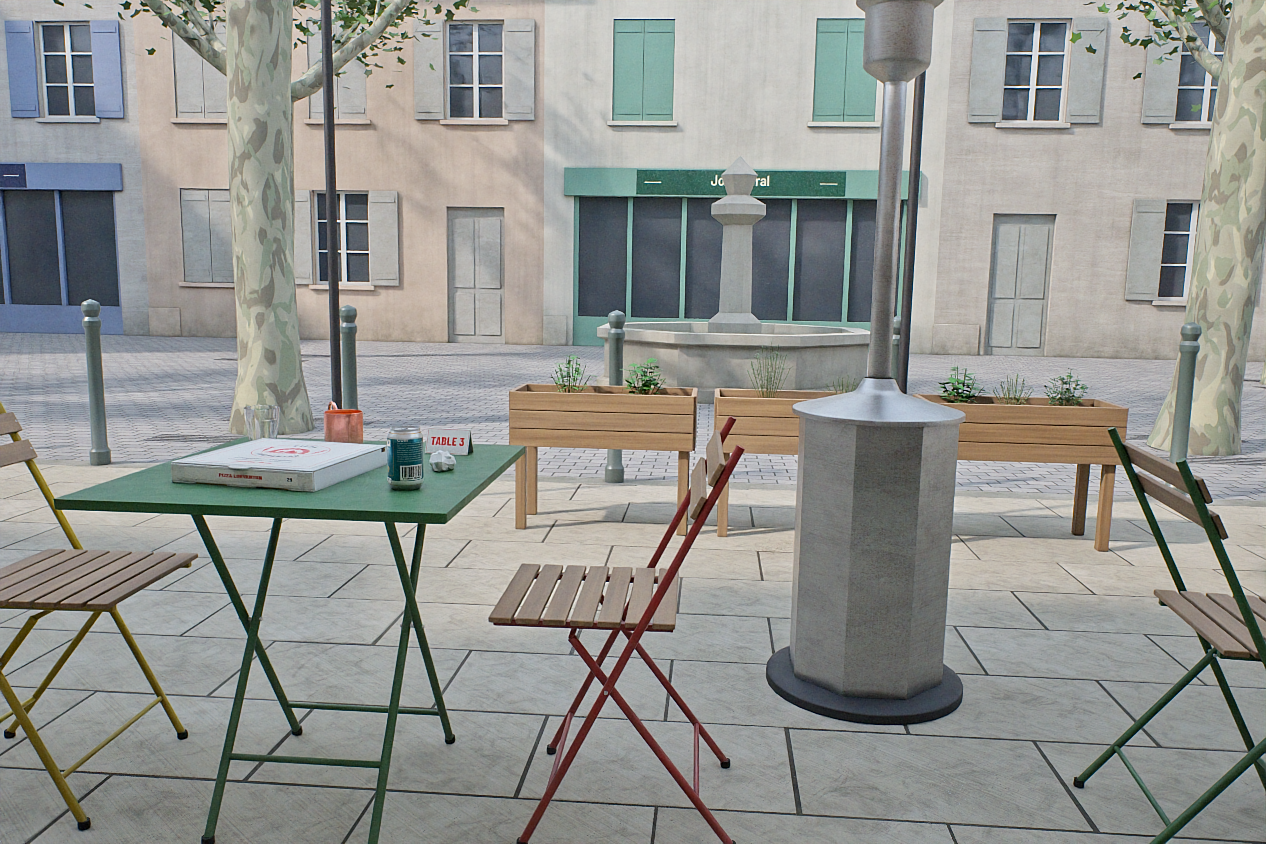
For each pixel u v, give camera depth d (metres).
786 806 2.077
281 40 6.663
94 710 2.470
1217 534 1.708
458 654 2.880
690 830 1.976
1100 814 2.068
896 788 2.160
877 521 2.462
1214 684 2.762
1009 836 1.976
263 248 6.713
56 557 2.191
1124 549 4.187
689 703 2.574
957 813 2.062
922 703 2.509
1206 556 4.096
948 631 3.147
